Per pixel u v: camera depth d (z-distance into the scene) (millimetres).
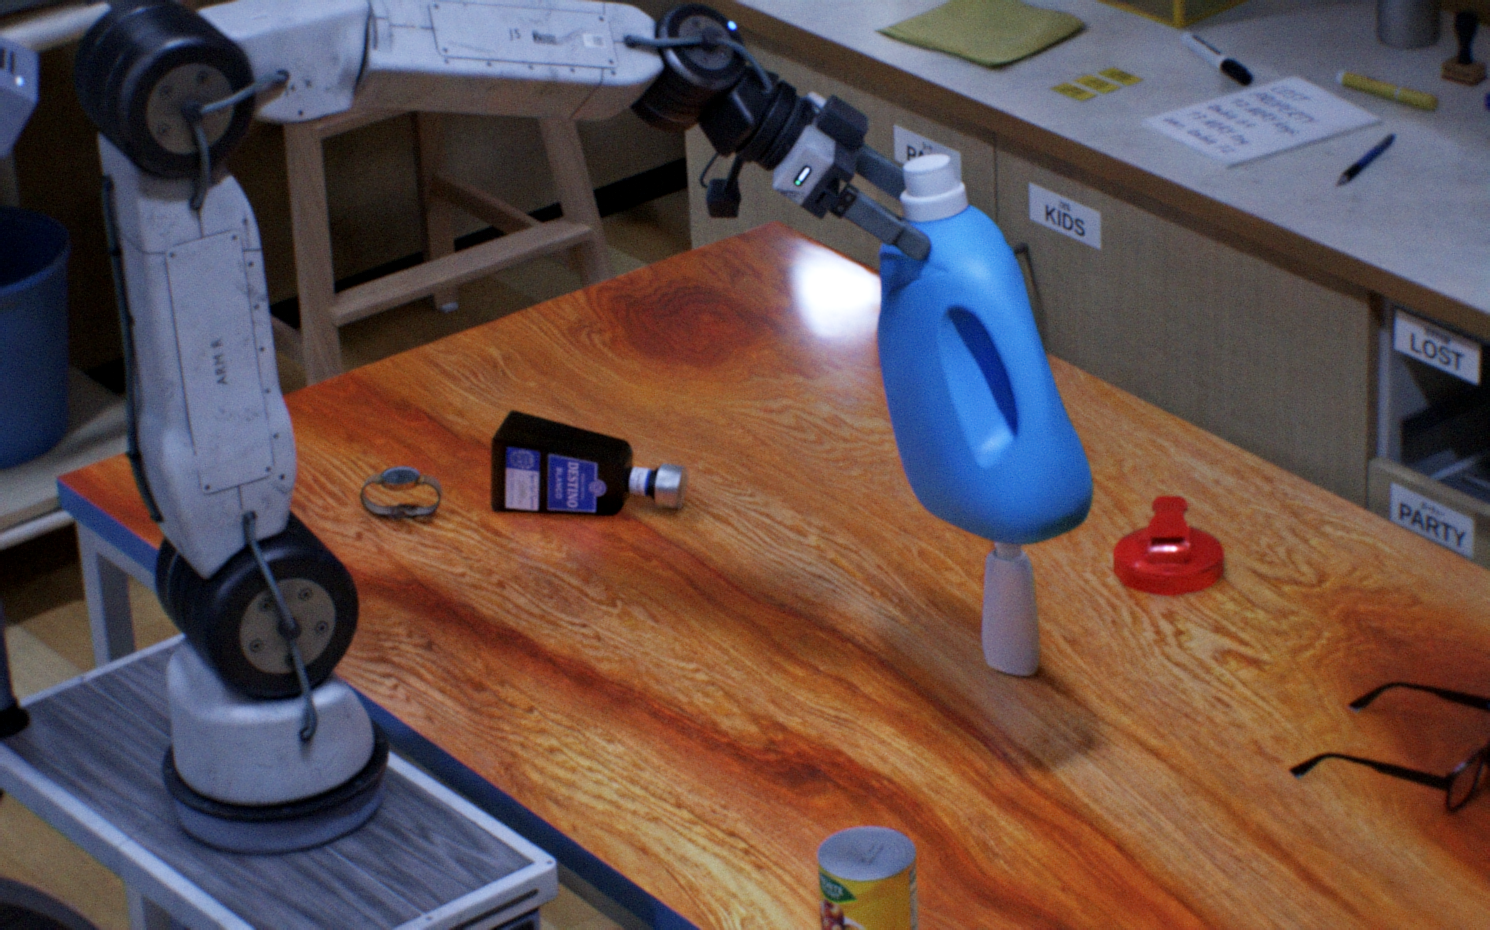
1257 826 3559
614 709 3776
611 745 3723
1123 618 3876
